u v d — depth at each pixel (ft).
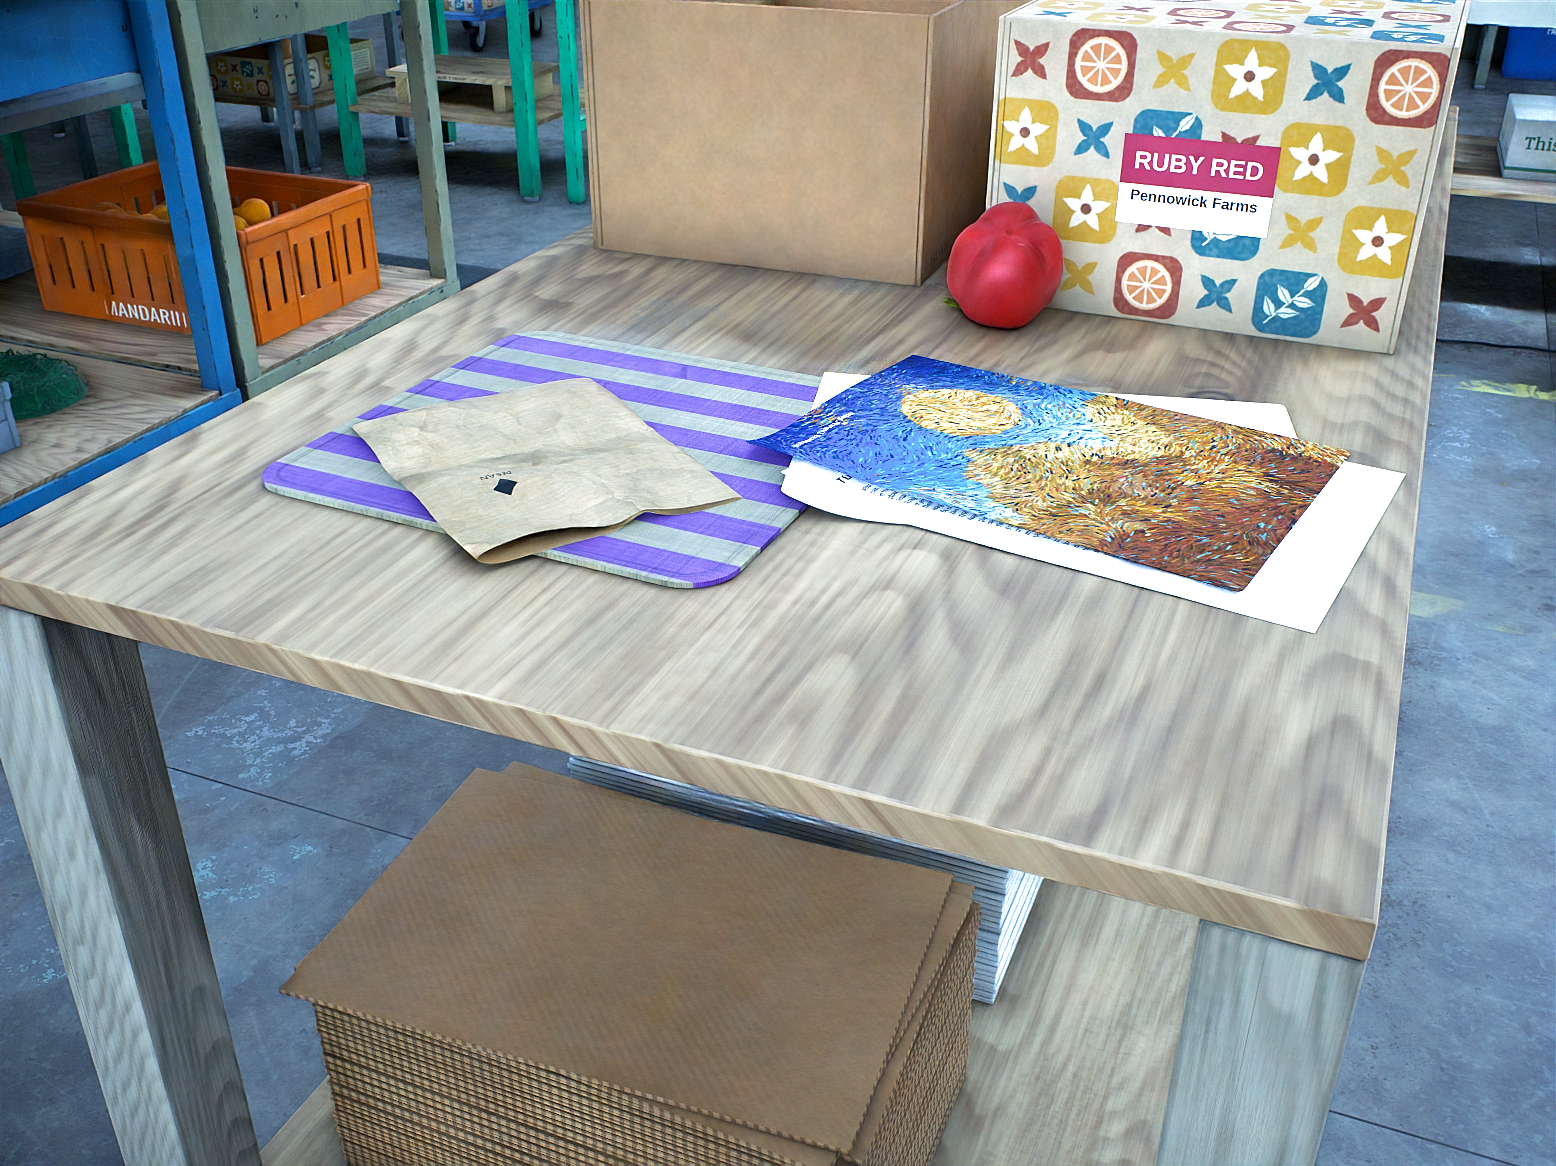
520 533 2.502
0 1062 4.707
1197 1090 1.956
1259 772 1.996
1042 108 3.464
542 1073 3.160
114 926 2.810
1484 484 8.501
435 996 3.288
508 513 2.630
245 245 8.179
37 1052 4.744
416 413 2.932
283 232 8.451
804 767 2.002
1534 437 9.093
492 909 3.537
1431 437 9.087
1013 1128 3.761
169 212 7.426
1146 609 2.377
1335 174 3.272
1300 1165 1.946
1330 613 2.368
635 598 2.402
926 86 3.579
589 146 3.968
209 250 7.576
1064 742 2.055
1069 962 4.280
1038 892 4.543
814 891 3.597
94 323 8.773
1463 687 6.641
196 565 2.494
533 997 3.287
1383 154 3.215
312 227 8.669
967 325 3.562
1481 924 5.290
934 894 3.590
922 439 2.935
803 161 3.775
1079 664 2.232
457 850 3.727
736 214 3.906
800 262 3.904
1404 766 6.118
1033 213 3.455
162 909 2.904
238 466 2.841
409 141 15.944
